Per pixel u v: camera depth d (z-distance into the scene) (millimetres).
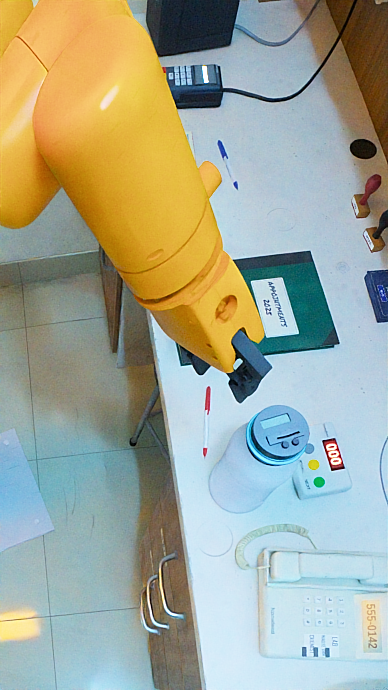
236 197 840
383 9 762
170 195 240
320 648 667
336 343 755
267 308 776
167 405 782
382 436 743
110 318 1486
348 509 729
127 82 189
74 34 212
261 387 774
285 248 813
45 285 1711
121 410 1603
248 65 893
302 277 780
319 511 733
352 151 836
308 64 882
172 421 777
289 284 780
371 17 794
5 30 294
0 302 1715
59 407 1624
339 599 673
